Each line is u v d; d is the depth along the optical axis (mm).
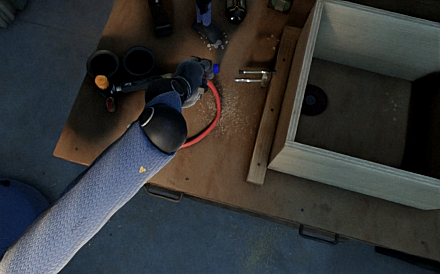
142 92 1022
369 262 1733
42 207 1678
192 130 992
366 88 1036
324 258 1735
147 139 563
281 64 1012
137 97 1017
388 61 981
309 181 956
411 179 710
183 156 970
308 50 788
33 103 1938
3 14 2002
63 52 2029
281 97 983
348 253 1743
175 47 1065
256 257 1730
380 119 1010
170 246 1739
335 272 1717
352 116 1011
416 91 1036
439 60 917
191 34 1078
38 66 2001
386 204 942
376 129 1001
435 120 970
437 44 860
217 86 1031
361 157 977
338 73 1048
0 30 2063
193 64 759
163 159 581
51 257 553
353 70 1052
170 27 1053
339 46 974
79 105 1008
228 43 1071
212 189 946
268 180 955
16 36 2053
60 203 559
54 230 548
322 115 1010
